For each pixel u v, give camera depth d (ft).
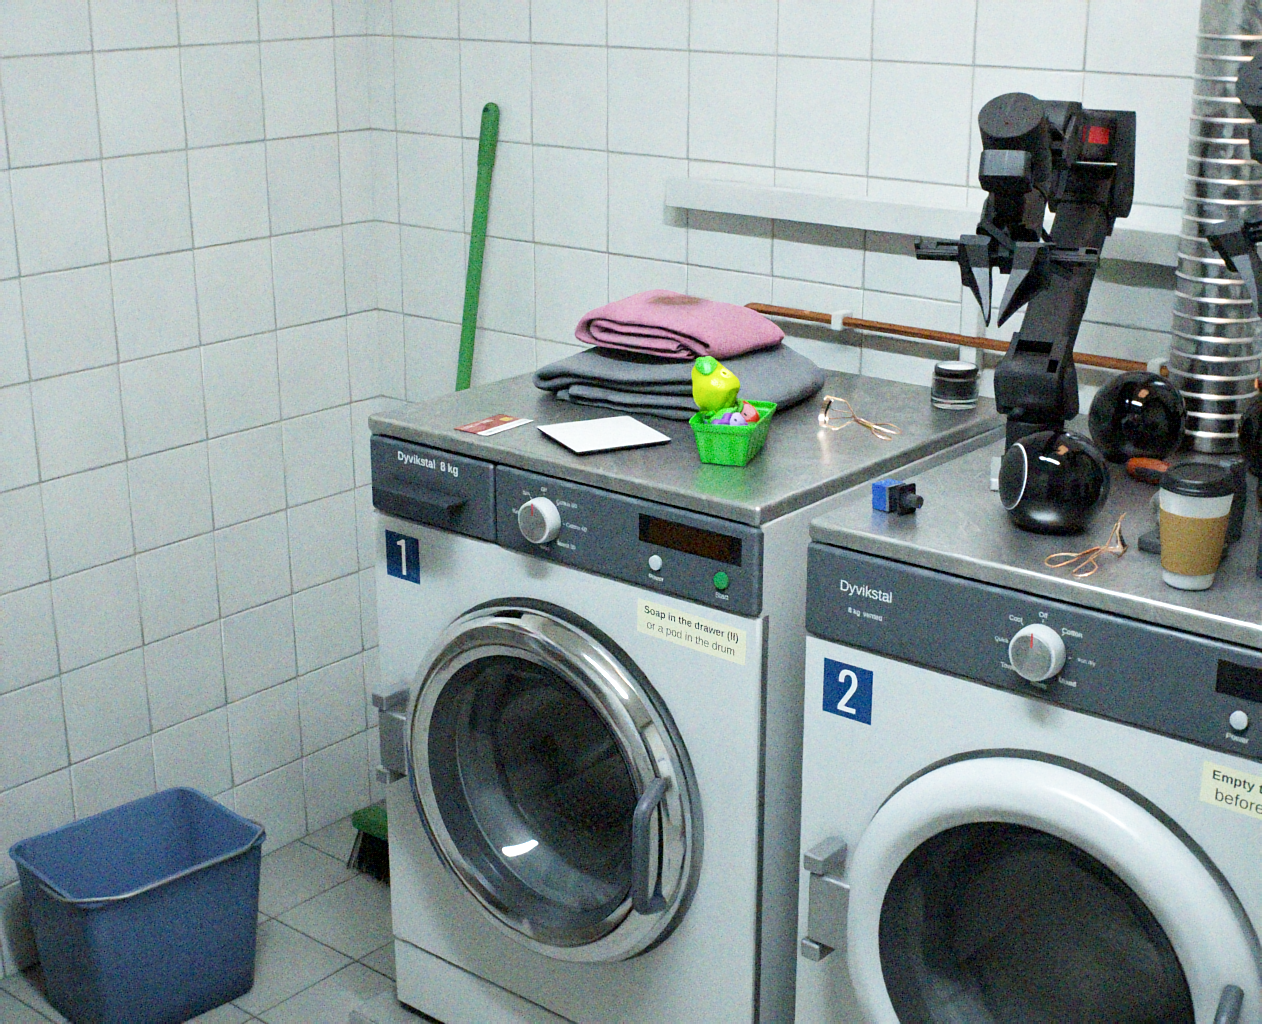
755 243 8.512
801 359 7.638
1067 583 5.517
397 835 7.921
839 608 6.080
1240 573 5.571
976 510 6.178
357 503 10.457
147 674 9.512
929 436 7.078
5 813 8.982
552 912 7.251
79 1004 8.619
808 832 6.410
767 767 6.567
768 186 8.342
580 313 9.313
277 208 9.602
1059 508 5.835
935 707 5.939
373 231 10.160
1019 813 5.639
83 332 8.819
